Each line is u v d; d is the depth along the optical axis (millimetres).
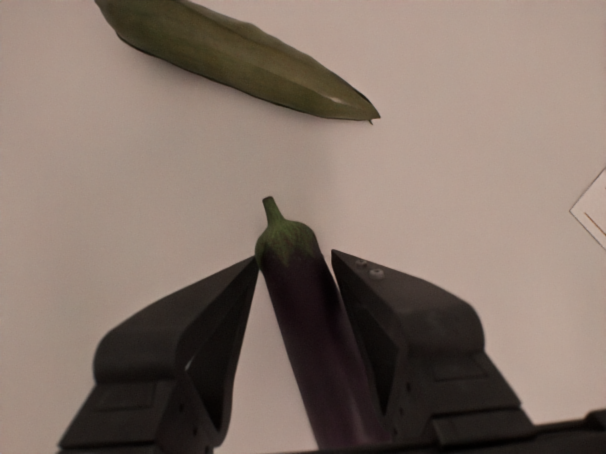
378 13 184
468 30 188
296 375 120
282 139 166
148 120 161
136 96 162
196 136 162
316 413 114
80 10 167
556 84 188
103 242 149
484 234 168
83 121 158
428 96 178
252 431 142
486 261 165
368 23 182
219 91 167
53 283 144
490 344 159
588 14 199
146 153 158
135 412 52
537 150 179
